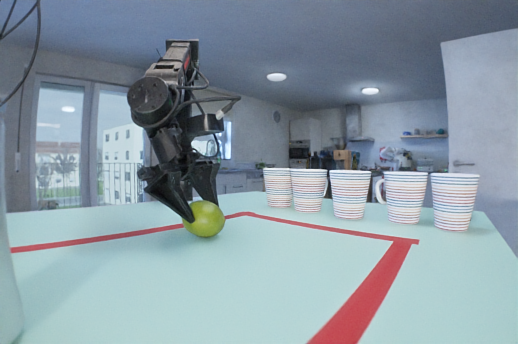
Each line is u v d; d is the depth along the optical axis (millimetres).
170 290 205
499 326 118
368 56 2791
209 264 271
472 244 290
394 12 1798
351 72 3400
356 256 293
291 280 235
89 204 2836
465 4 1454
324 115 6053
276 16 2058
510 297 147
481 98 1409
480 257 242
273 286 222
